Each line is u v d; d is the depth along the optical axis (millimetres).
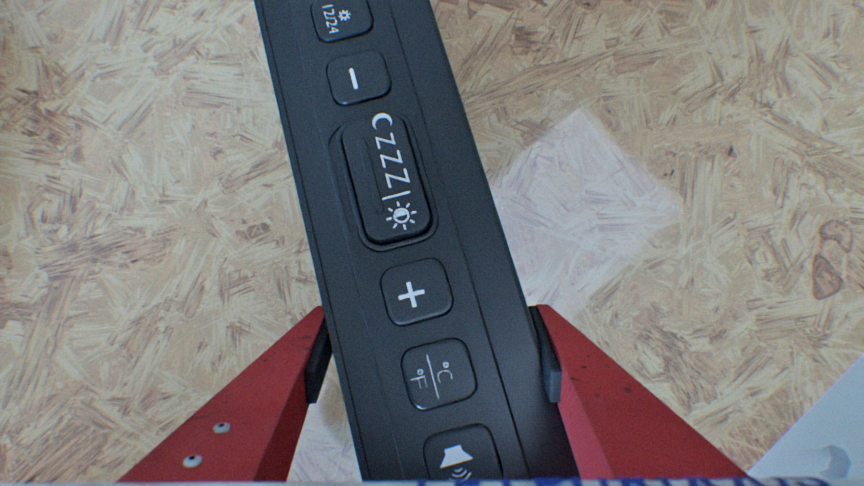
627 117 247
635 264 241
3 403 238
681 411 236
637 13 252
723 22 251
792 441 235
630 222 243
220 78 251
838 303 239
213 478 90
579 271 241
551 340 137
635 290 240
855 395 237
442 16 252
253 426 103
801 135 246
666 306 240
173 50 252
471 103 249
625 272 241
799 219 243
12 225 245
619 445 97
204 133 248
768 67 249
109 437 237
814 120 247
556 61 250
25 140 249
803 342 238
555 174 245
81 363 240
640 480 56
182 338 240
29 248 244
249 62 251
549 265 242
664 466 92
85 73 251
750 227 242
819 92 248
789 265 241
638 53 250
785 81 248
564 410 124
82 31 253
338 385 238
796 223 242
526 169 246
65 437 237
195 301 242
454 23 252
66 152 248
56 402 238
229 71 251
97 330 241
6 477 236
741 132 246
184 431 102
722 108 247
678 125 247
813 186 244
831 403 237
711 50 250
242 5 254
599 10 252
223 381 238
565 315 240
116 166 247
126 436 237
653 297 240
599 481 56
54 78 251
